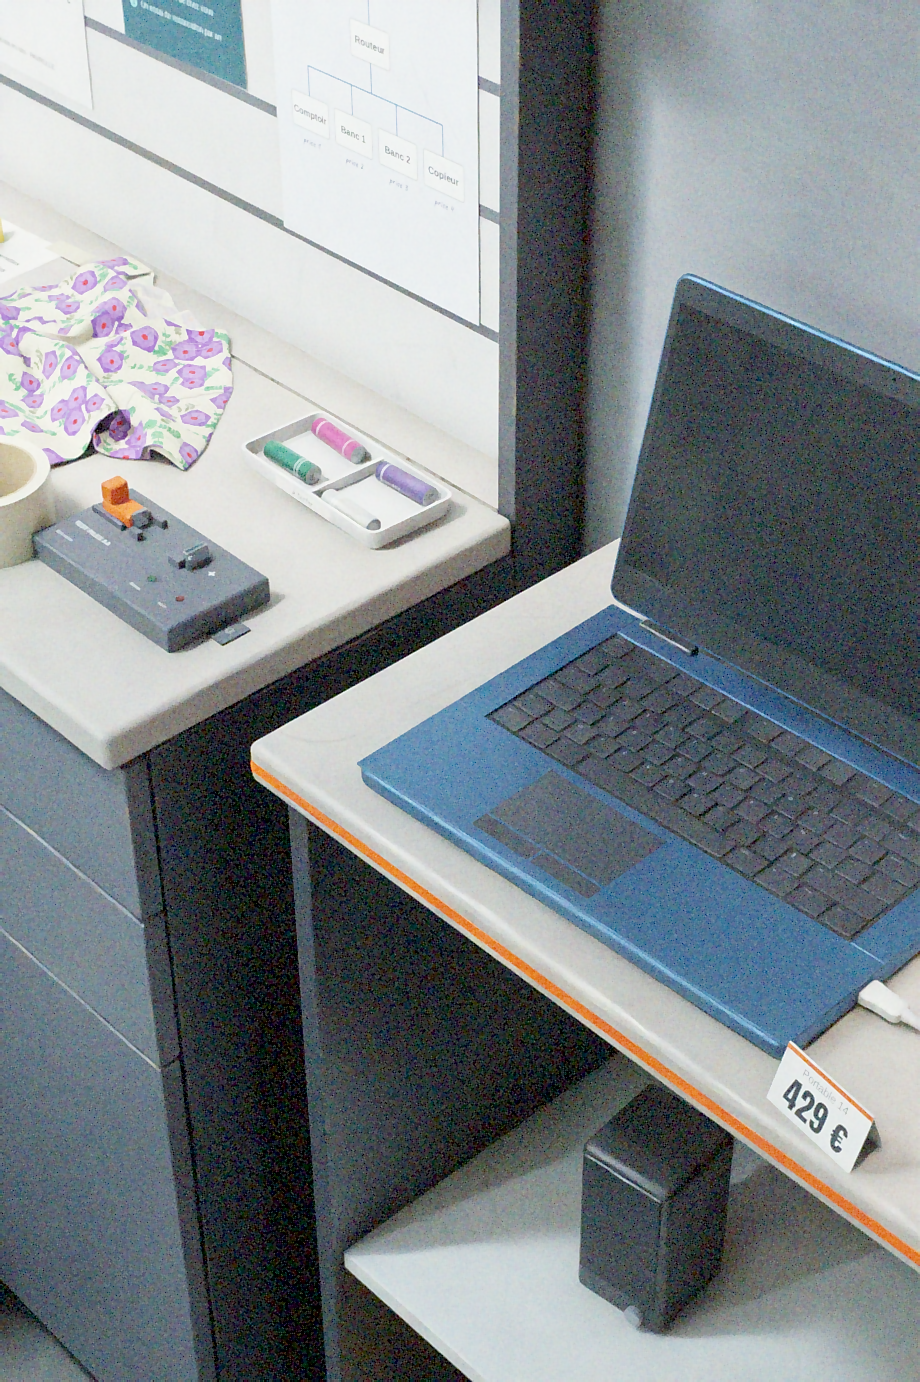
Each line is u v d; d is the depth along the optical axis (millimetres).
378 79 1595
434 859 1351
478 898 1326
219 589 1527
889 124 1323
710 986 1247
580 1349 1663
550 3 1417
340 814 1388
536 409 1586
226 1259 1797
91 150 1912
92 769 1501
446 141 1569
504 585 1651
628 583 1496
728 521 1428
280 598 1553
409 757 1398
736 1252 1729
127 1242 1835
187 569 1542
